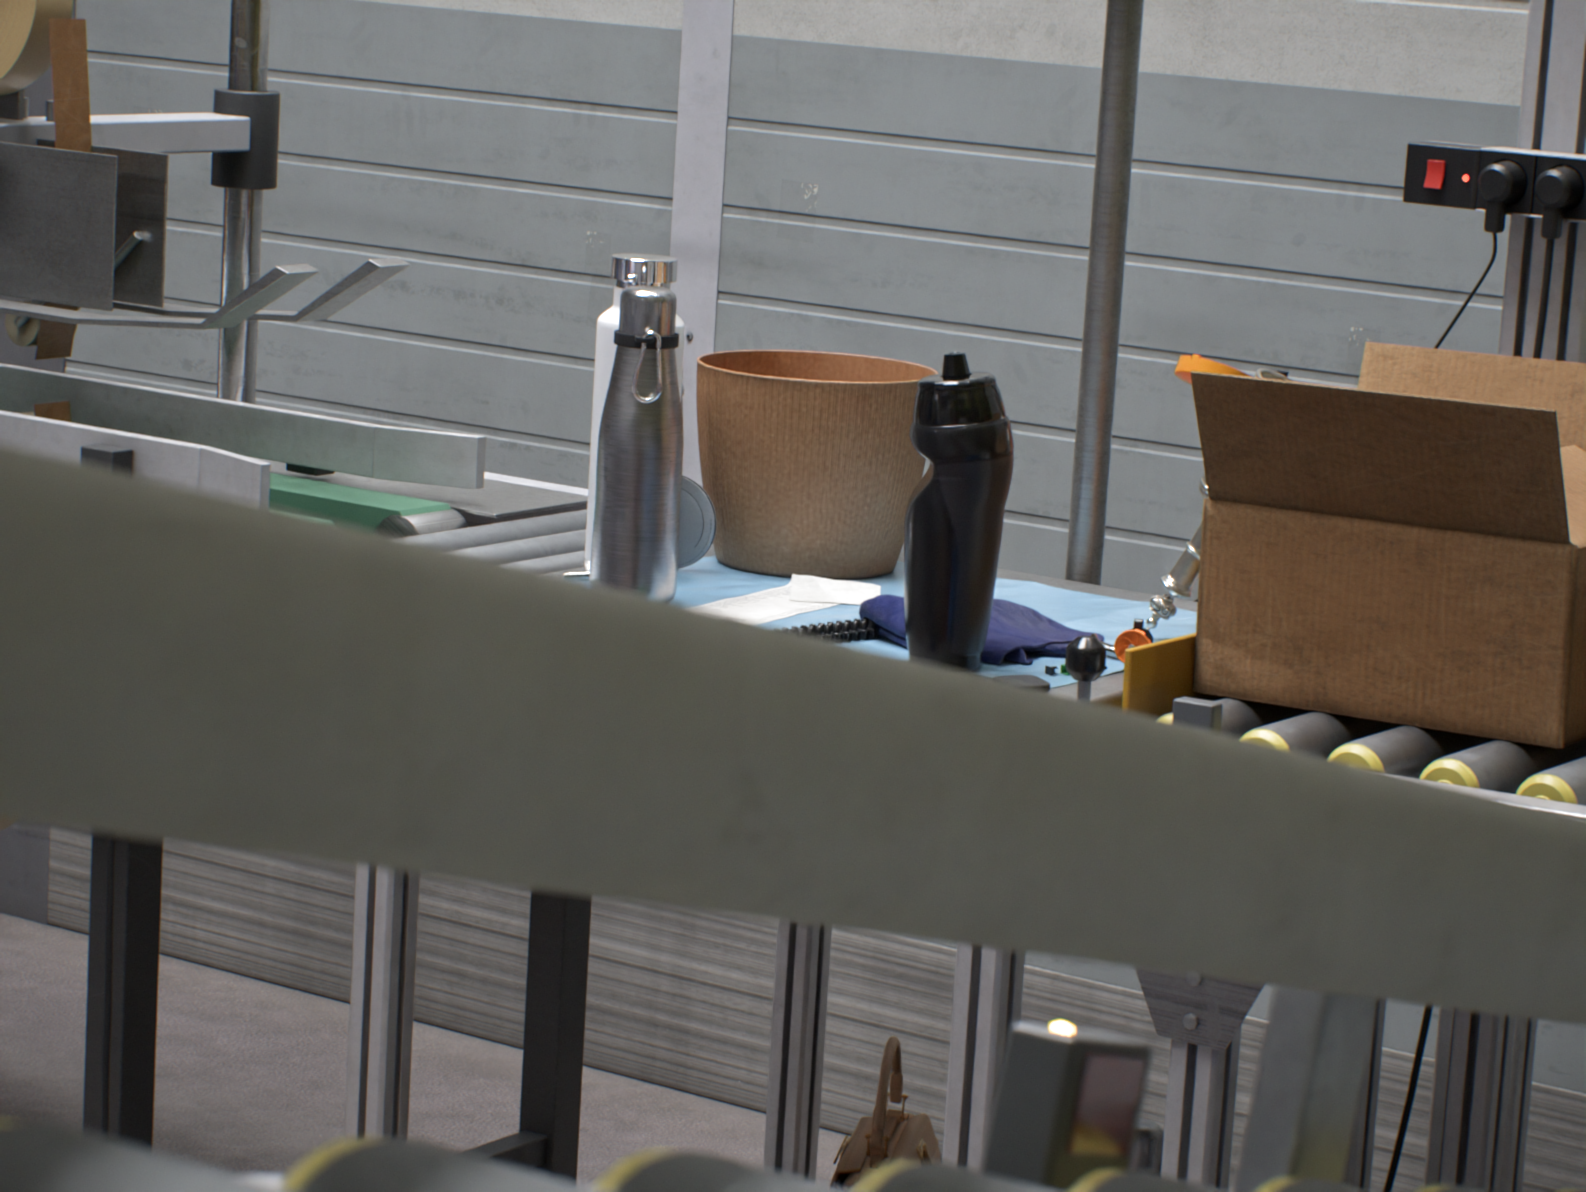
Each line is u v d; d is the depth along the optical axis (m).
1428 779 2.994
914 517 3.214
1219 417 3.133
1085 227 4.539
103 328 5.381
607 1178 0.652
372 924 3.450
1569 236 3.573
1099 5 4.499
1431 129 4.294
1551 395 3.265
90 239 3.933
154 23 5.273
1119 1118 0.839
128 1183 0.513
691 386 4.859
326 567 0.591
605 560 3.415
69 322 3.893
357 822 0.605
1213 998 3.062
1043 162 4.560
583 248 4.929
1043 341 4.587
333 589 0.592
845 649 0.709
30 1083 4.862
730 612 3.432
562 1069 4.152
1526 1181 4.363
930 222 4.651
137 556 0.558
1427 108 4.294
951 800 0.740
